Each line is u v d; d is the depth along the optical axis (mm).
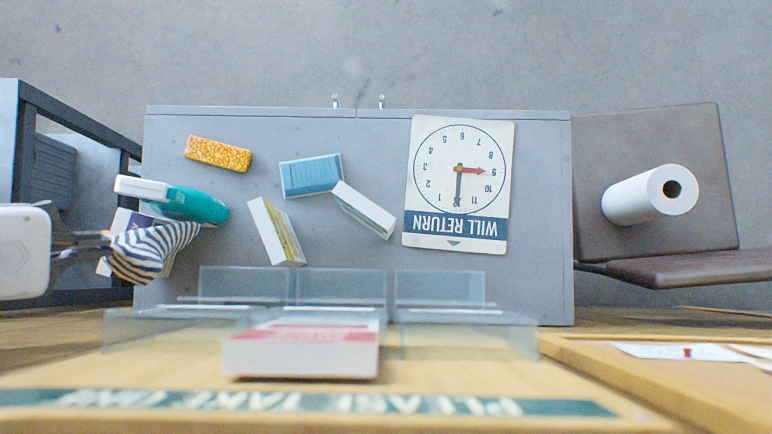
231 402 291
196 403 287
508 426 260
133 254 662
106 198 1341
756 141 1849
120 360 427
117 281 1358
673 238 1341
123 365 404
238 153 975
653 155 1362
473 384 355
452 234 968
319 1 1918
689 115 1370
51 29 1921
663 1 1902
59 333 713
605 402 309
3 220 550
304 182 950
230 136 993
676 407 326
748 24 1889
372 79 1888
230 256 972
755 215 1825
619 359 441
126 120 1885
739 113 1859
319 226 975
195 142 978
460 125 987
